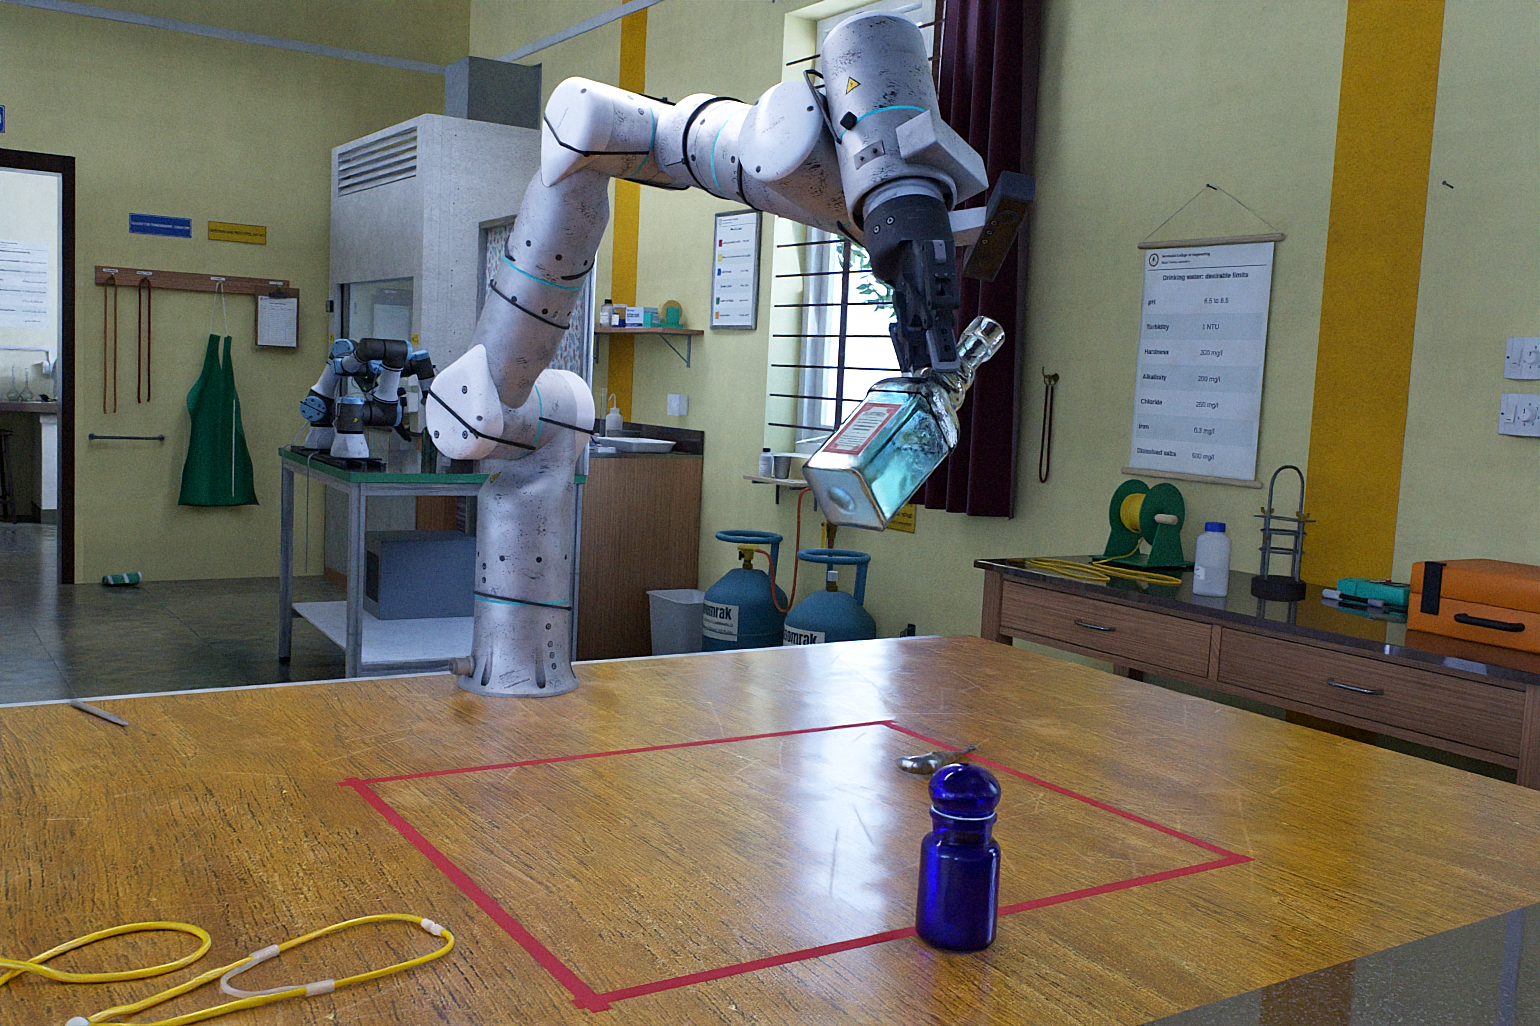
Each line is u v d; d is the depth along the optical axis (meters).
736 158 1.492
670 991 0.980
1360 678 2.719
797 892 1.181
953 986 1.011
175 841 1.228
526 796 1.406
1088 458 4.081
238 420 7.401
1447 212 3.159
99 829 1.248
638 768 1.525
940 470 4.431
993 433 4.265
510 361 1.728
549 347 1.743
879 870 1.244
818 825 1.361
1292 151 3.495
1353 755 1.739
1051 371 4.202
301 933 1.046
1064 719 1.852
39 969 0.944
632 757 1.567
